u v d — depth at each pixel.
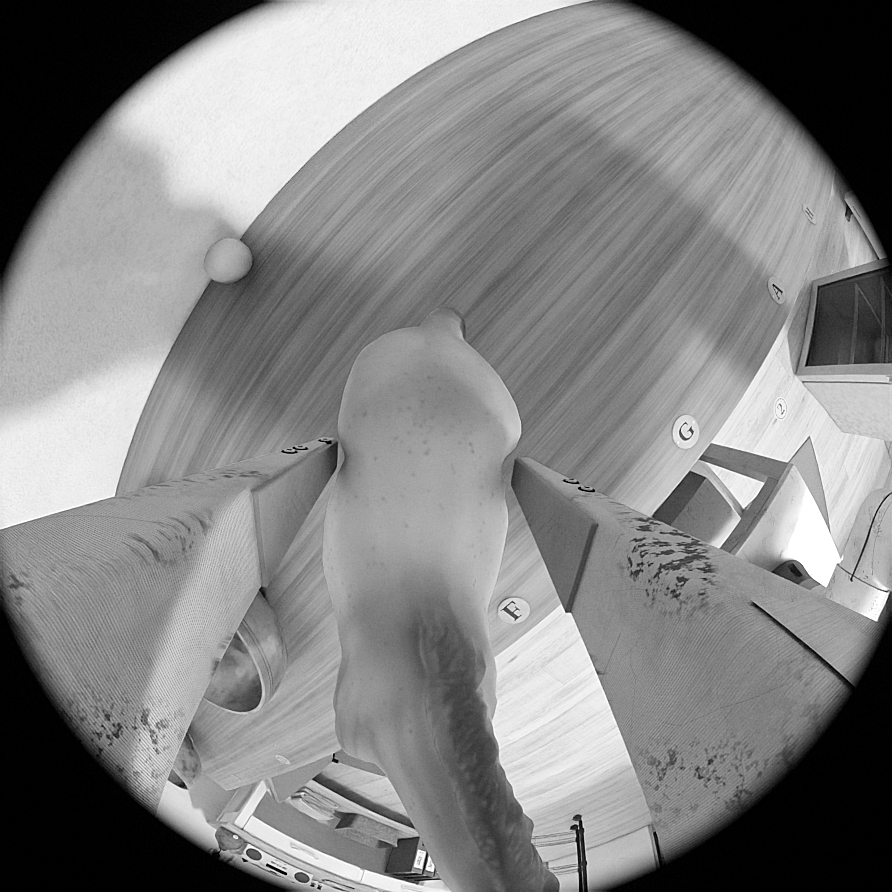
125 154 0.122
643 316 0.279
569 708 1.188
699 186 0.250
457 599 0.074
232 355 0.329
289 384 0.324
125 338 0.266
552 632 1.156
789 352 0.929
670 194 0.258
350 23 0.152
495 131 0.272
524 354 0.297
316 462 0.081
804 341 0.891
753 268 0.254
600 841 1.341
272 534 0.056
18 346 0.128
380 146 0.286
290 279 0.313
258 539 0.051
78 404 0.244
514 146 0.272
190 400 0.341
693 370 0.278
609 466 0.298
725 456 0.610
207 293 0.325
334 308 0.311
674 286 0.272
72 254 0.142
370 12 0.147
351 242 0.302
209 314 0.328
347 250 0.303
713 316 0.269
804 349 0.886
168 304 0.295
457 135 0.277
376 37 0.187
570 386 0.295
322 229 0.303
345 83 0.230
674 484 0.292
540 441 0.303
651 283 0.275
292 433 0.329
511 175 0.277
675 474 0.291
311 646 0.357
